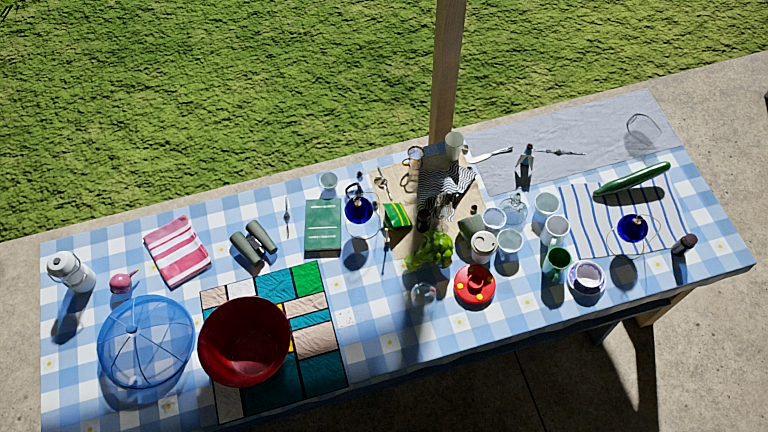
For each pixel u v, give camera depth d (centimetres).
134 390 187.1
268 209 217.1
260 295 201.1
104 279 205.3
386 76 347.1
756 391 255.0
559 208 214.5
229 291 202.1
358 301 199.4
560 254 200.1
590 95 333.3
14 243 297.1
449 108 273.6
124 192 309.9
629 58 349.5
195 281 204.2
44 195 313.6
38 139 331.1
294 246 209.7
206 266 206.0
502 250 201.5
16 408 258.7
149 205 305.8
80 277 197.0
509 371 261.4
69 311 200.1
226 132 330.5
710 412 251.4
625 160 223.5
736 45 348.4
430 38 360.6
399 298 199.6
